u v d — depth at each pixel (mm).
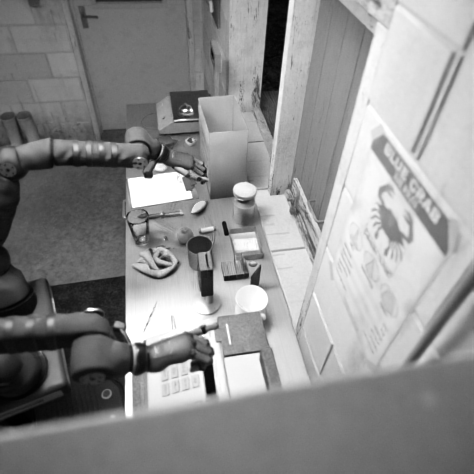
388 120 707
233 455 234
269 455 235
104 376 760
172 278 1604
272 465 231
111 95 3677
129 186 1962
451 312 558
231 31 2126
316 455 236
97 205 3209
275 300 1553
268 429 244
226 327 1242
